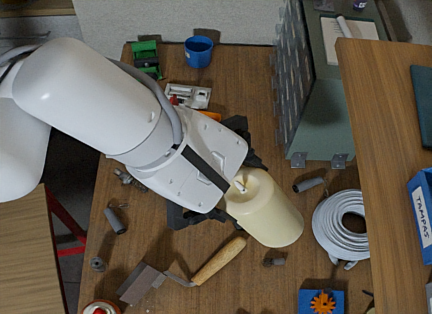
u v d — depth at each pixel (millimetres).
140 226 928
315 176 1007
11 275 977
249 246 913
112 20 1149
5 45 1543
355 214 959
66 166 1997
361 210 921
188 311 836
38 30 1475
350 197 918
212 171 443
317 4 841
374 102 502
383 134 478
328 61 749
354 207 912
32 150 335
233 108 1101
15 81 321
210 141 435
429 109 487
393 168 455
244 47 1218
